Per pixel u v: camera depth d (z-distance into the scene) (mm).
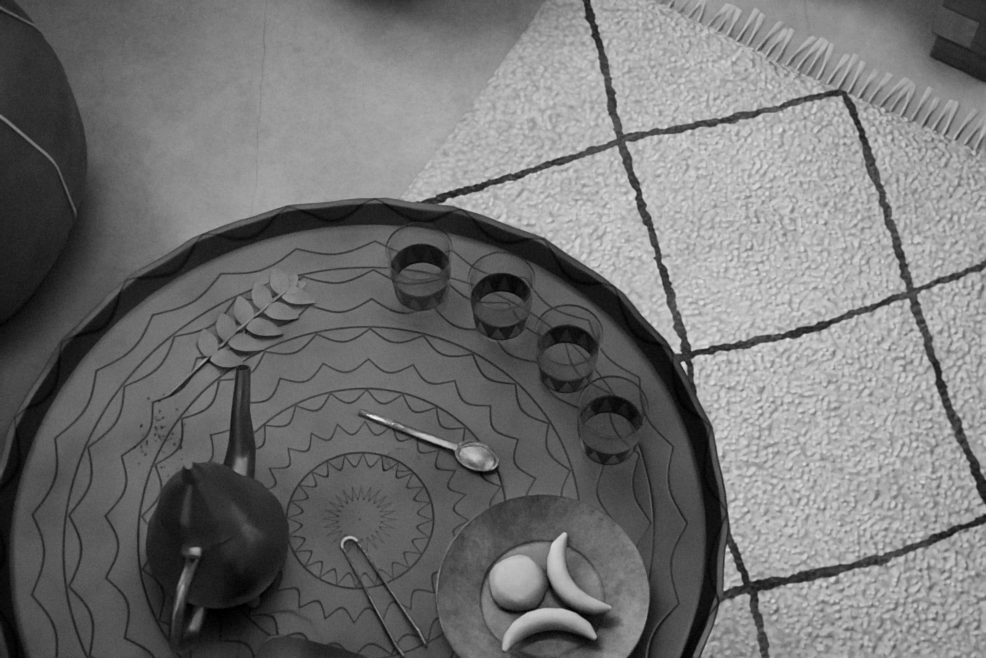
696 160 2084
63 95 1878
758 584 1832
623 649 1361
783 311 1987
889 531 1860
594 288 1519
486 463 1453
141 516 1432
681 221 2043
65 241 1930
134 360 1499
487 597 1394
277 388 1488
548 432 1470
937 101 2135
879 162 2083
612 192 2063
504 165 2077
